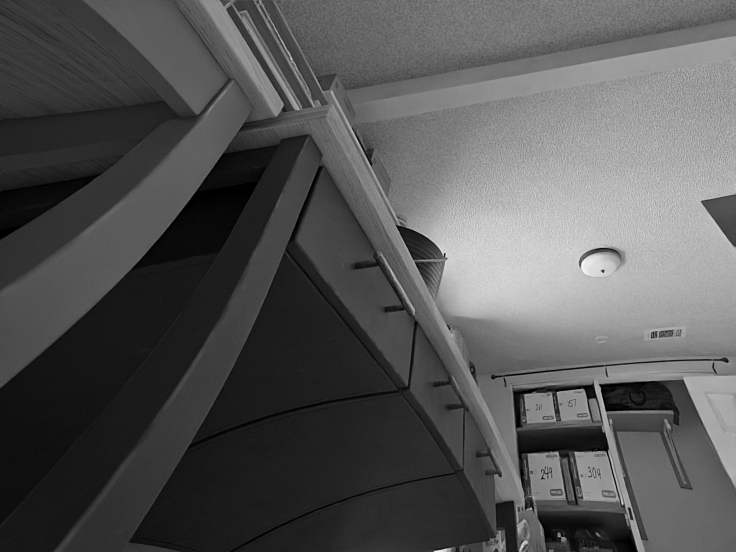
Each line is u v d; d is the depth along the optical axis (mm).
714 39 1823
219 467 821
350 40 1931
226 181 521
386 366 668
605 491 3520
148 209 354
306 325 575
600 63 1878
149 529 883
